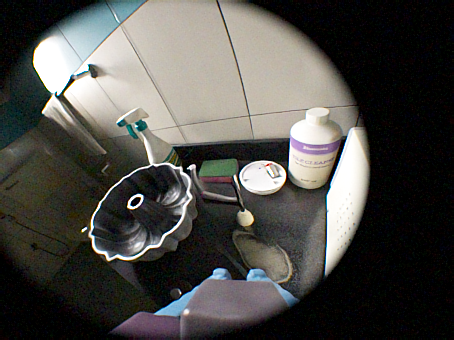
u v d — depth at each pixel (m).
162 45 0.271
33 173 1.043
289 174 0.291
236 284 0.053
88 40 0.323
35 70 0.518
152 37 0.265
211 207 0.337
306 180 0.251
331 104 0.214
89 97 0.511
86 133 0.553
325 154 0.198
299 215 0.238
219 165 0.388
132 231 0.367
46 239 1.202
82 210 1.127
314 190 0.257
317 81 0.202
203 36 0.230
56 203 1.286
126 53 0.316
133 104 0.444
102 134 0.690
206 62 0.265
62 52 0.387
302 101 0.237
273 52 0.203
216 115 0.350
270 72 0.229
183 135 0.456
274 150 0.332
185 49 0.261
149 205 0.320
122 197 0.426
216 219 0.309
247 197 0.316
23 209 1.074
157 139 0.422
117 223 0.387
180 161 0.506
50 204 1.244
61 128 0.648
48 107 0.531
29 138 1.102
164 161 0.435
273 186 0.269
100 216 0.359
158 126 0.474
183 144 0.479
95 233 0.310
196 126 0.406
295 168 0.256
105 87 0.436
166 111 0.410
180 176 0.360
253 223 0.268
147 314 0.059
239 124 0.340
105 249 0.280
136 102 0.432
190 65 0.283
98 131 0.685
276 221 0.251
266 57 0.214
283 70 0.216
